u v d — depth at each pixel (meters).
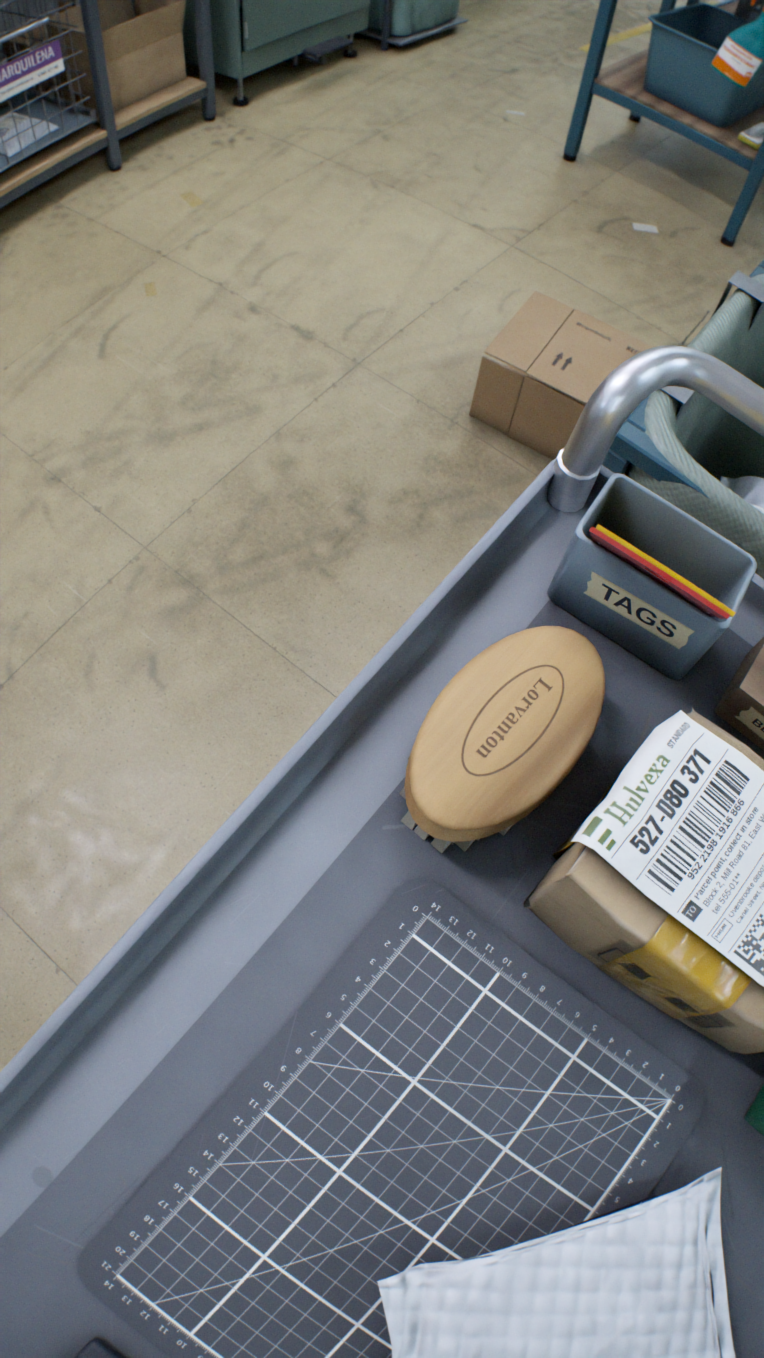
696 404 0.687
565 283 1.788
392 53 2.312
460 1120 0.315
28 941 1.127
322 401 1.576
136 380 1.581
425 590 1.409
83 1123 0.306
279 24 1.901
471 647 0.409
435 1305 0.257
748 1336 0.273
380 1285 0.257
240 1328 0.271
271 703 1.308
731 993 0.279
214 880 0.354
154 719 1.285
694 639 0.371
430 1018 0.333
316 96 2.136
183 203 1.854
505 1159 0.308
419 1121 0.314
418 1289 0.260
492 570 0.428
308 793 0.374
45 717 1.274
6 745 1.250
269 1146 0.306
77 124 1.727
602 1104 0.319
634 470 0.618
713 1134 0.315
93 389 1.567
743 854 0.296
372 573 1.417
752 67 1.417
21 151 1.644
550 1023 0.334
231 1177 0.300
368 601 1.393
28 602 1.358
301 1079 0.319
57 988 1.102
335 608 1.384
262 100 2.114
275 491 1.478
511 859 0.366
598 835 0.298
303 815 0.370
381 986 0.337
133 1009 0.329
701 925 0.285
